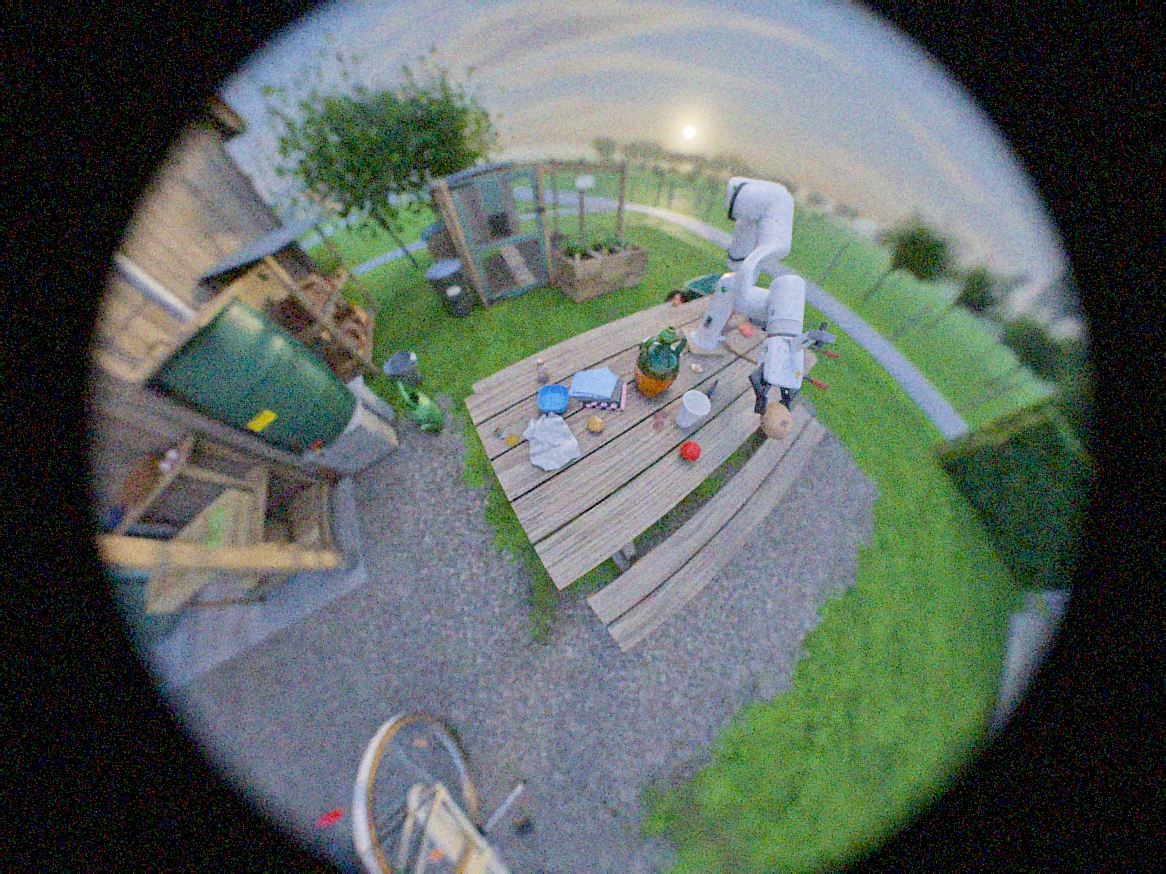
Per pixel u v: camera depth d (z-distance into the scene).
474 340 1.977
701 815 0.422
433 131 1.787
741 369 0.841
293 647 0.687
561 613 1.013
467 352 1.897
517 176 1.313
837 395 1.782
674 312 1.009
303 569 0.699
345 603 0.901
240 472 0.677
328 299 1.345
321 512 1.151
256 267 0.795
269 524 0.831
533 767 0.595
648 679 0.844
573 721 0.735
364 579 0.991
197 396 0.342
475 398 0.744
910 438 1.550
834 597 0.957
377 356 1.925
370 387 1.719
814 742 0.535
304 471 1.027
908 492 1.257
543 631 0.964
